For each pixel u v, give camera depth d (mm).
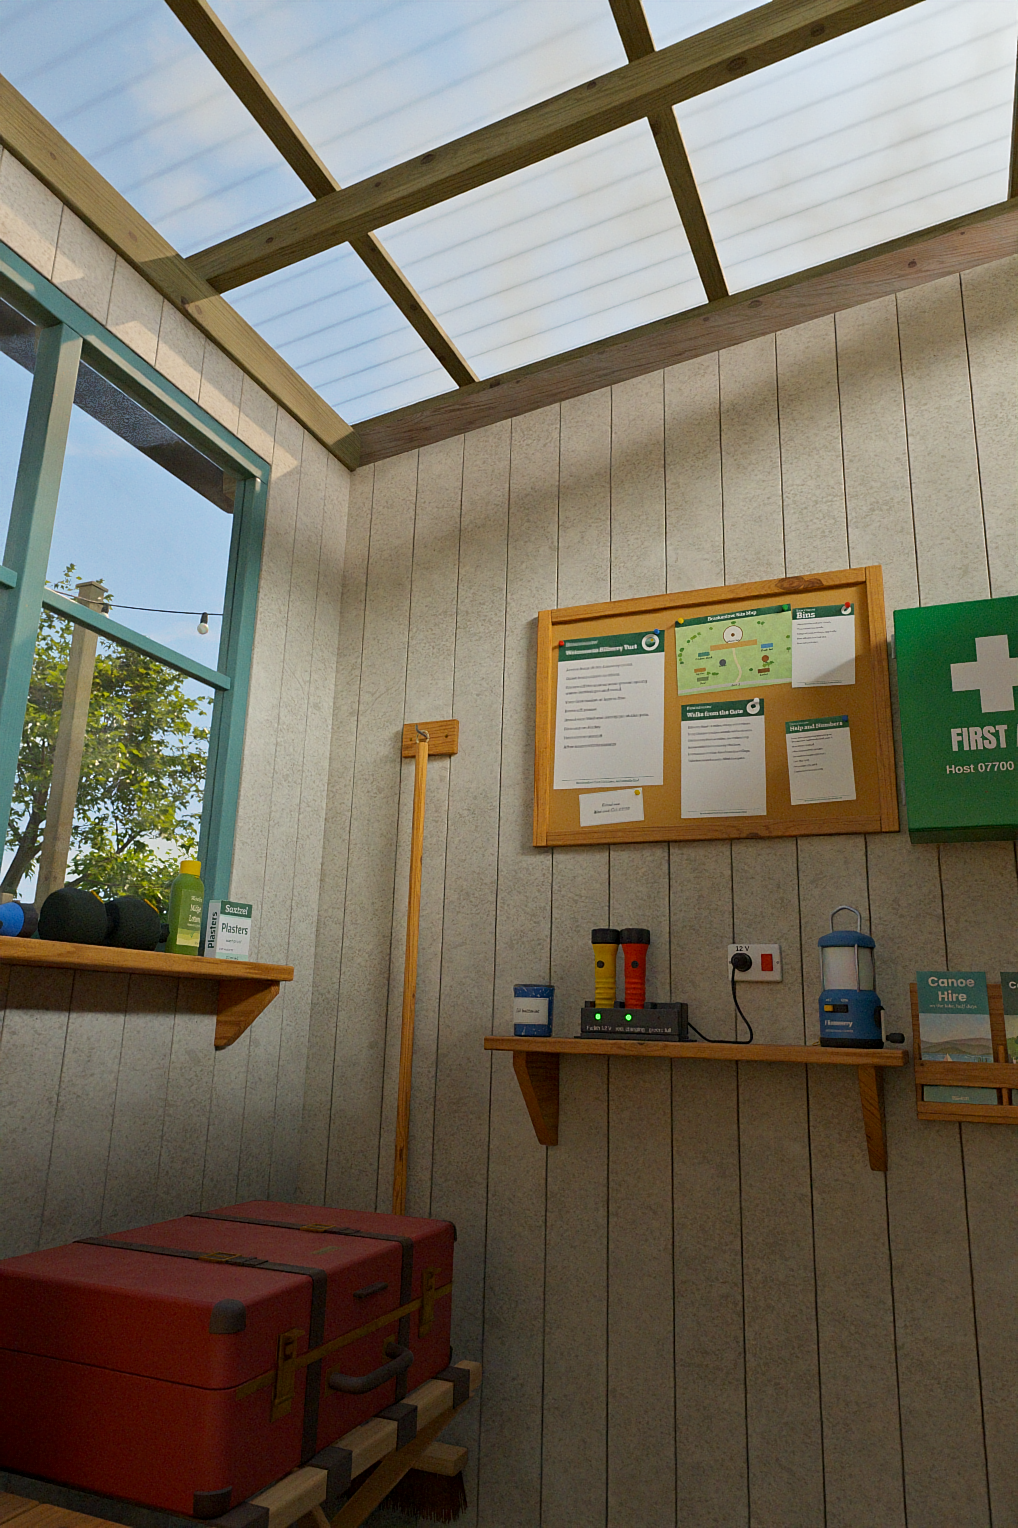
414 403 2357
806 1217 1581
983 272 1839
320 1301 1154
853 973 1509
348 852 2067
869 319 1903
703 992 1724
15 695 1416
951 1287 1485
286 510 2055
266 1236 1349
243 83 1580
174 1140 1635
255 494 1968
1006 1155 1498
